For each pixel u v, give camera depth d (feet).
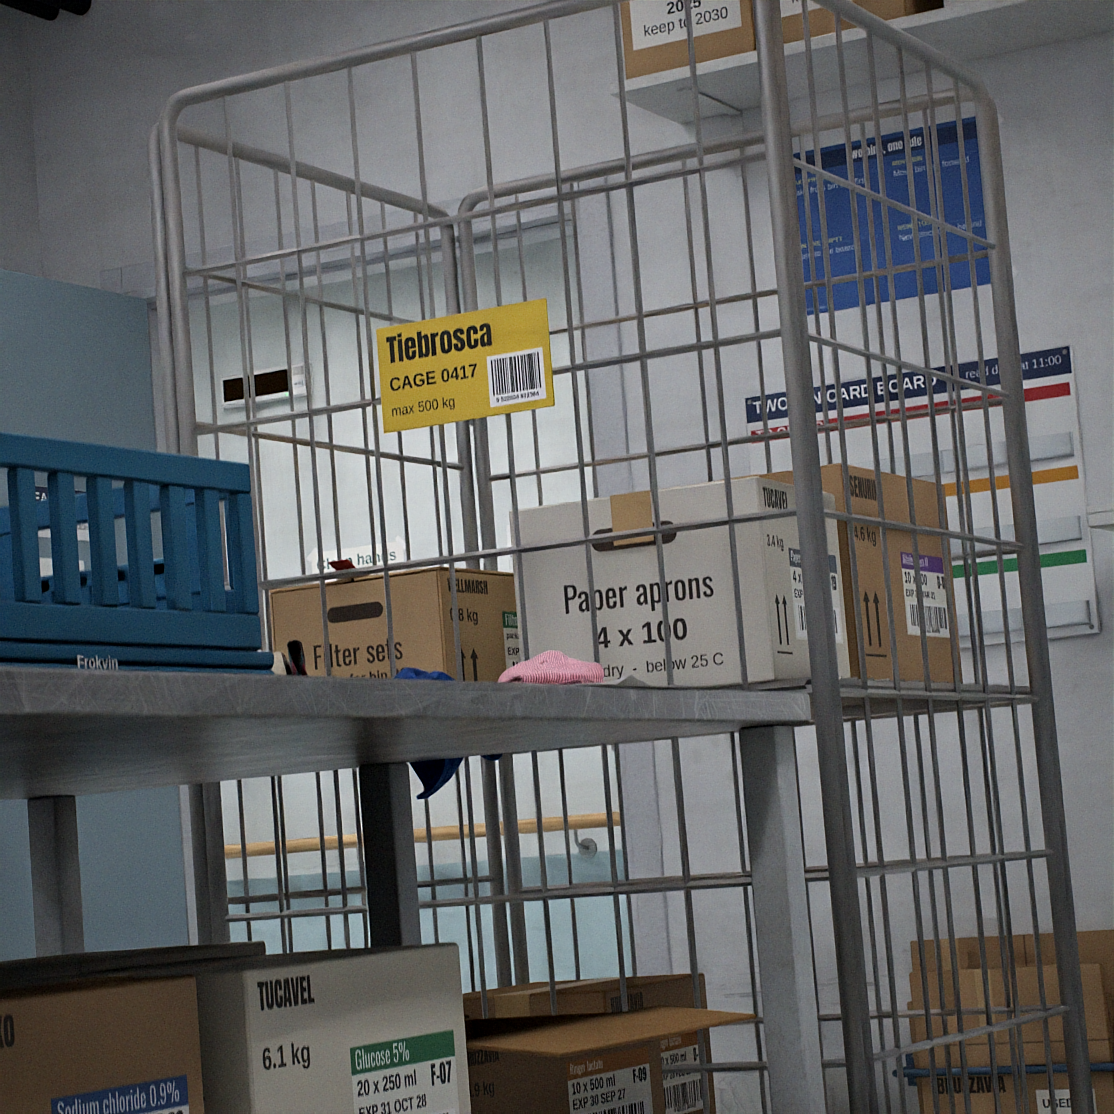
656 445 17.504
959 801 16.442
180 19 19.425
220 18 19.264
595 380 17.681
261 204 19.023
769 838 8.884
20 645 6.019
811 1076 8.818
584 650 10.336
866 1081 9.627
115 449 6.364
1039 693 11.651
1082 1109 11.479
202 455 27.003
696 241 17.446
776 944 8.854
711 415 17.335
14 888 17.515
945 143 16.692
